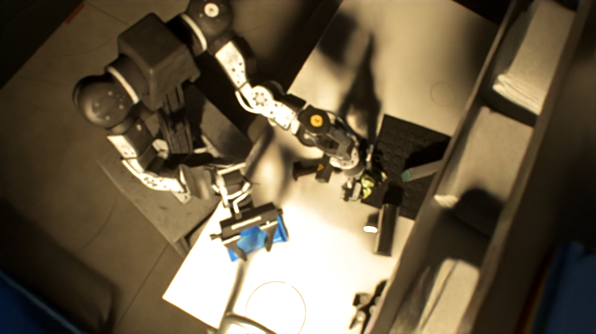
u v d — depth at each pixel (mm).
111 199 2128
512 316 466
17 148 2140
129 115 1057
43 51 2295
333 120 1379
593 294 426
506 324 463
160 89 1068
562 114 545
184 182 1112
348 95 1410
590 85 562
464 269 697
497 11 2248
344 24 1482
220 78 2375
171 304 2029
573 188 518
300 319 1202
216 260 1218
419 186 1350
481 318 462
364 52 1461
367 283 1251
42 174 2120
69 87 2258
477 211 794
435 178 893
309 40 2507
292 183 1306
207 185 1087
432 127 1414
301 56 2472
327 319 1210
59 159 2150
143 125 1087
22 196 2080
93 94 970
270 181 1300
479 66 1502
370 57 1459
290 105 1102
